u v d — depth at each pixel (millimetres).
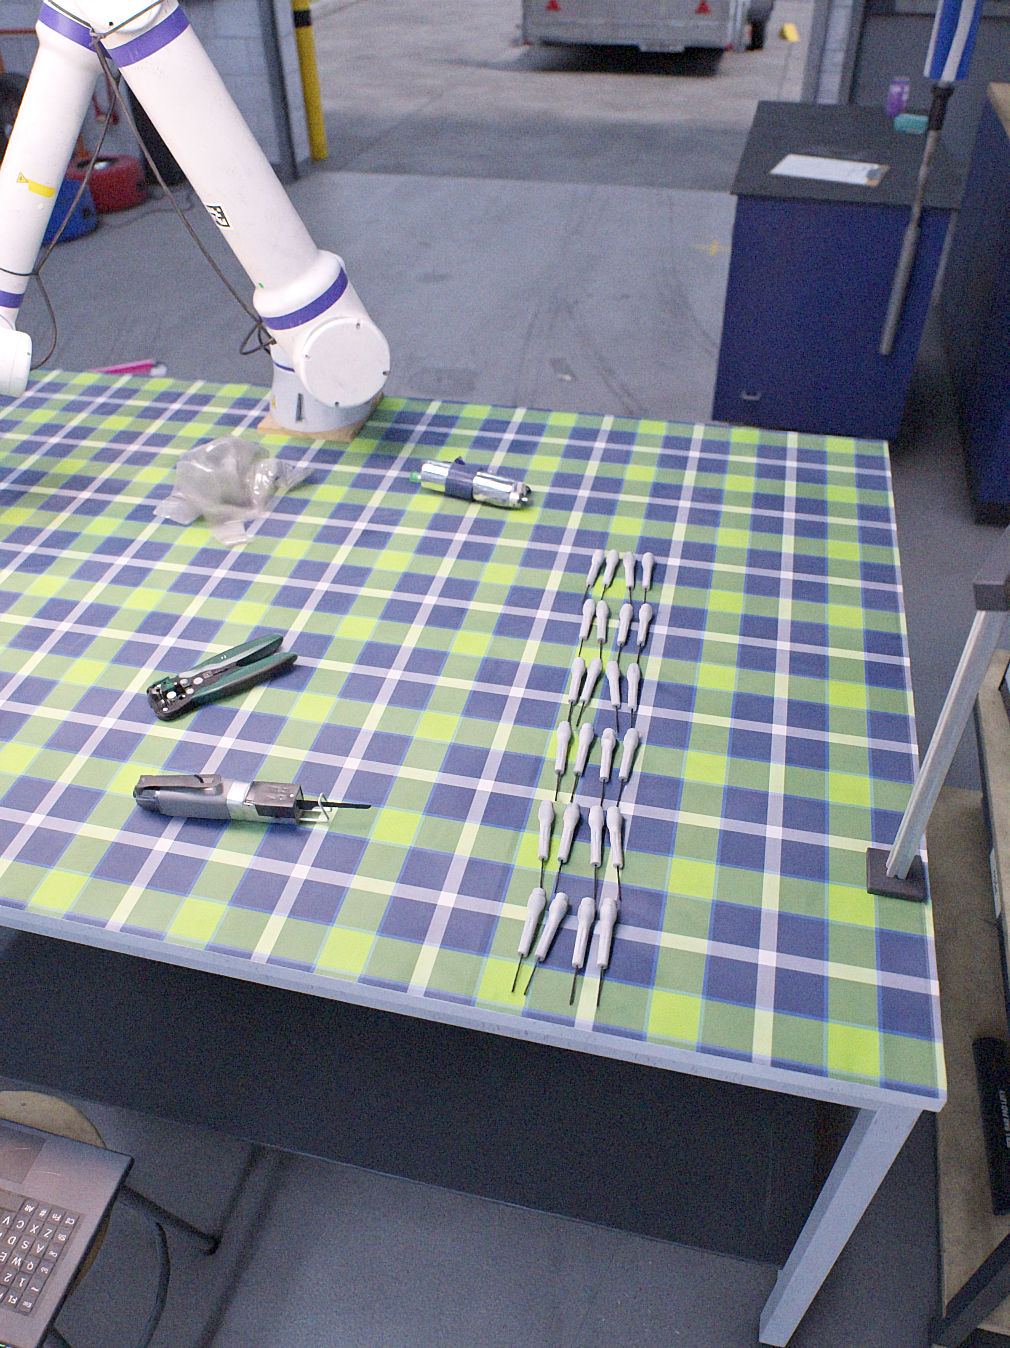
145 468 1874
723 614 1501
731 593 1539
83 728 1351
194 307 4760
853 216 2861
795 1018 1008
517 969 1053
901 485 3400
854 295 3002
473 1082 1624
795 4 11427
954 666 2702
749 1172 1504
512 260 5118
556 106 7687
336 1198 1712
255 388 2115
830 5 5027
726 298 3109
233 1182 1735
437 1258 1636
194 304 4789
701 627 1479
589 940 1084
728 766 1270
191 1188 1728
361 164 6570
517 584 1569
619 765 1276
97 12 1259
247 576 1604
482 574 1592
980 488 3163
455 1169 1520
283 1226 1679
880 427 3244
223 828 1214
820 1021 1004
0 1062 1665
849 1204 1144
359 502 1762
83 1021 1720
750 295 3084
